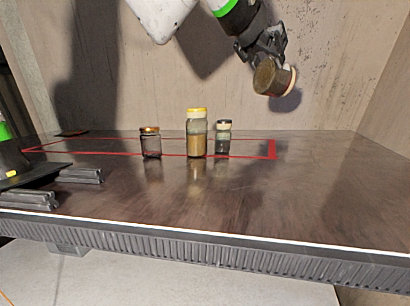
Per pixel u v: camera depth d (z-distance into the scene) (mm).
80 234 386
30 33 1239
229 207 411
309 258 297
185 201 440
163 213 399
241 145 872
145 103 1330
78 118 1485
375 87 1050
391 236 315
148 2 428
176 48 1132
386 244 300
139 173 607
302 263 302
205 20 1041
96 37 1180
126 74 1257
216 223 363
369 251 293
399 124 828
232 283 978
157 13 440
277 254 303
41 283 1019
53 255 1197
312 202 417
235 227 350
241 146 856
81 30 1176
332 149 766
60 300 929
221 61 1123
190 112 654
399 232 323
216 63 1133
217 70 1150
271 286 955
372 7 903
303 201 422
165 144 942
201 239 331
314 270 307
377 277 286
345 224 347
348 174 543
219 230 344
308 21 968
